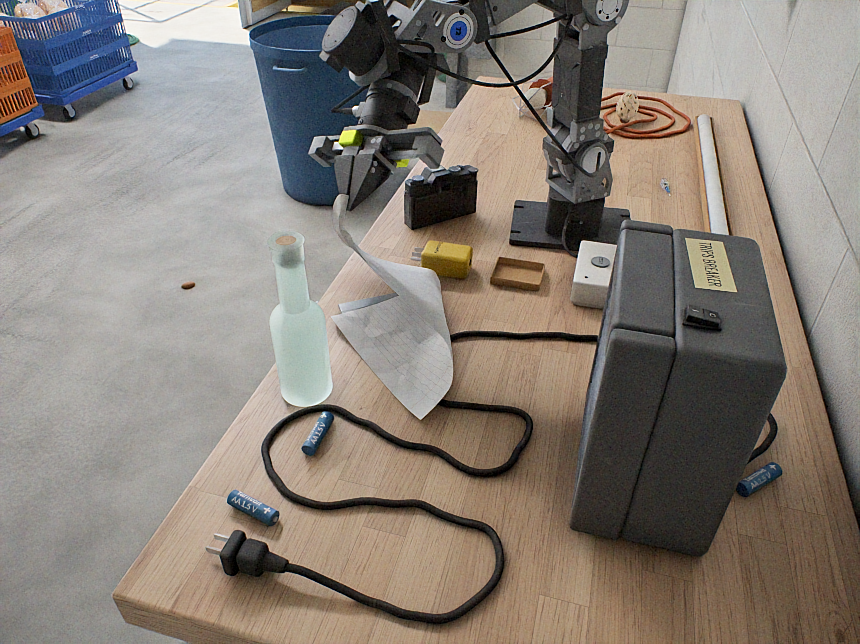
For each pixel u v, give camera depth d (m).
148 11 5.915
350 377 0.740
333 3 6.203
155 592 0.534
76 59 3.719
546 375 0.744
